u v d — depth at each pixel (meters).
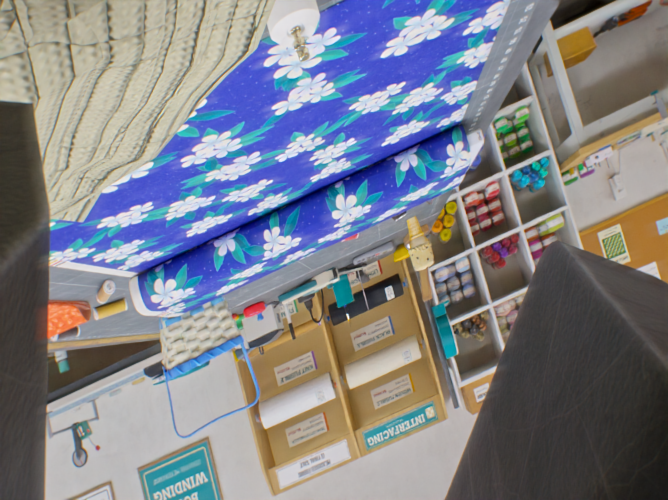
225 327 1.393
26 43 0.098
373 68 0.583
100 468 4.366
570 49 3.887
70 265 0.763
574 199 4.237
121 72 0.125
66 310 0.952
